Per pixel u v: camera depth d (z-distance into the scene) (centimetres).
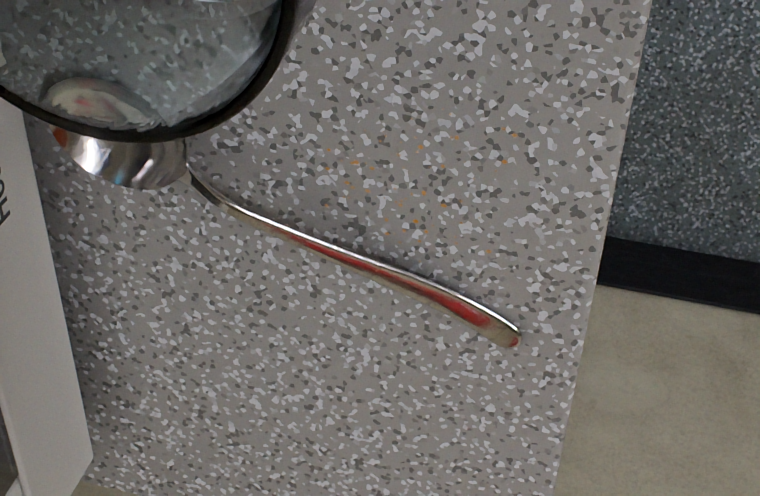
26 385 39.1
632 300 137.3
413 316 38.9
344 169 35.7
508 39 31.4
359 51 32.9
